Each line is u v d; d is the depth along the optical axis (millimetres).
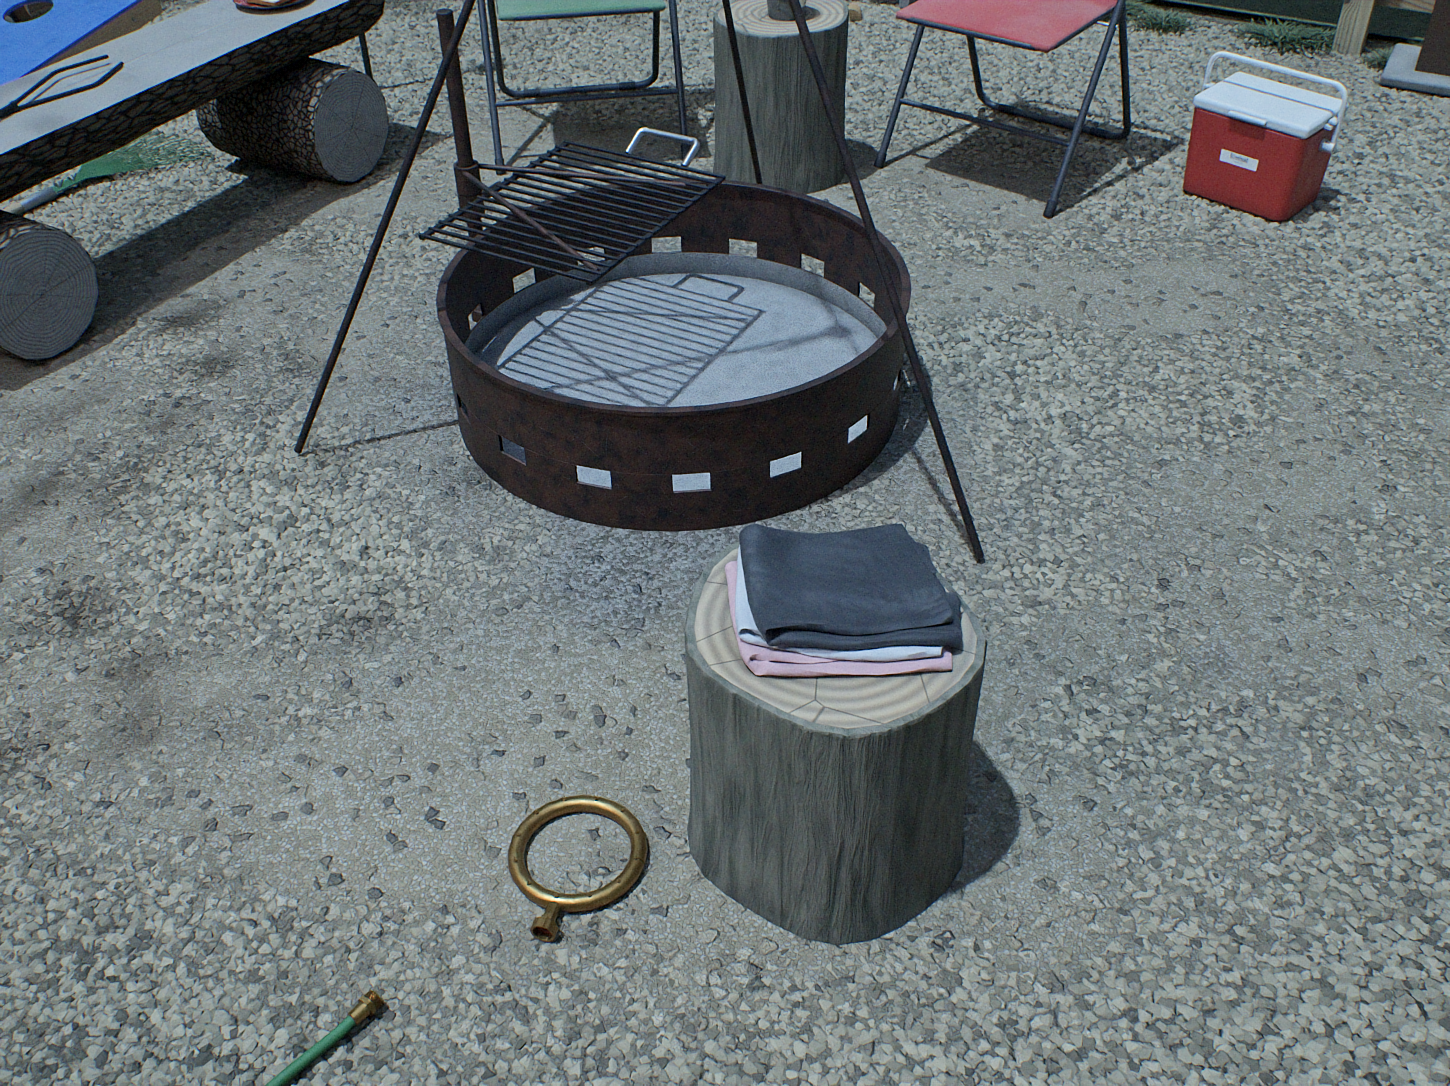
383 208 3570
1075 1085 1684
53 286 2949
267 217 3545
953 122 3966
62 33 3957
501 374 2447
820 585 1747
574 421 2404
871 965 1819
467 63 4371
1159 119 3970
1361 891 1902
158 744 2134
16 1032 1753
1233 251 3346
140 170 3775
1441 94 4078
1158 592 2383
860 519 2550
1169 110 4021
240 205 3599
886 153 3804
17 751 2124
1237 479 2630
